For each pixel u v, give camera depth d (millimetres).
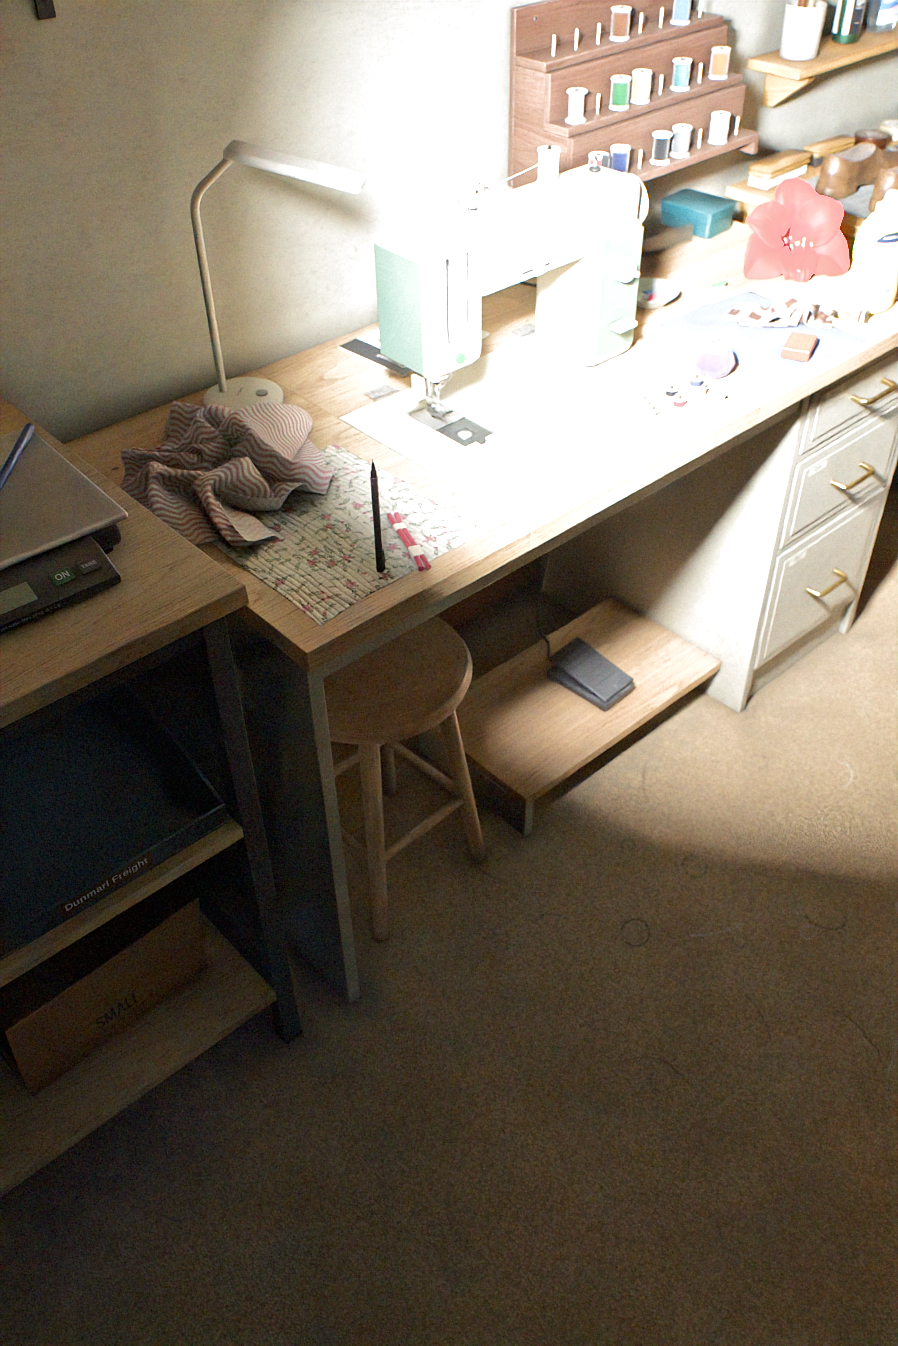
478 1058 1749
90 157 1486
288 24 1578
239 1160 1636
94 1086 1572
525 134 1905
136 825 1437
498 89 1876
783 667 2382
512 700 2197
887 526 2788
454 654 1746
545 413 1699
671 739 2254
